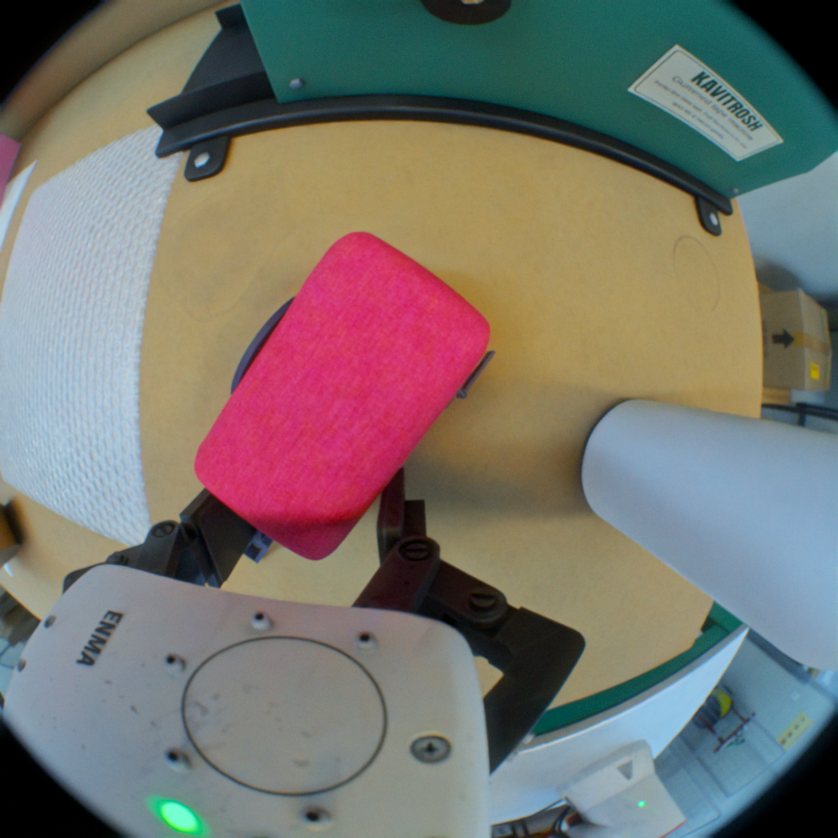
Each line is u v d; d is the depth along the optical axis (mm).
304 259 156
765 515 57
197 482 164
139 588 51
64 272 135
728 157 108
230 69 119
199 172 136
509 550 184
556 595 192
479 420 173
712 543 76
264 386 98
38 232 122
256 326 158
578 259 167
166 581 56
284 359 98
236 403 100
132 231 140
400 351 95
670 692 204
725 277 178
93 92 95
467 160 156
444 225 160
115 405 154
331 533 102
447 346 97
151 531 82
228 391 160
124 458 158
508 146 156
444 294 98
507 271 165
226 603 54
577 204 163
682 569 94
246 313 157
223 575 100
